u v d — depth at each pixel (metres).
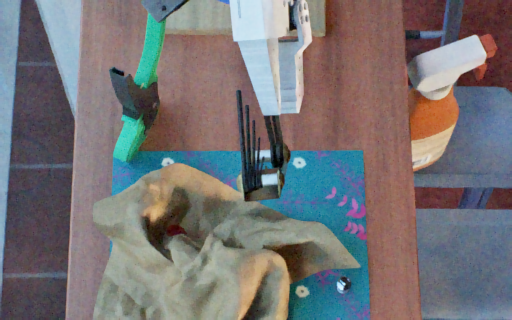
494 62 2.437
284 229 1.122
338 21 1.262
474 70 1.366
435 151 1.488
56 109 2.229
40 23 2.293
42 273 2.116
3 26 2.284
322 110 1.225
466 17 2.472
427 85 1.305
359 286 1.158
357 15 1.265
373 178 1.199
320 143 1.212
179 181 1.164
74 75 1.824
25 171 2.184
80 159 1.201
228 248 1.079
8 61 2.258
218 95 1.229
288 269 1.153
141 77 1.128
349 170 1.201
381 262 1.168
